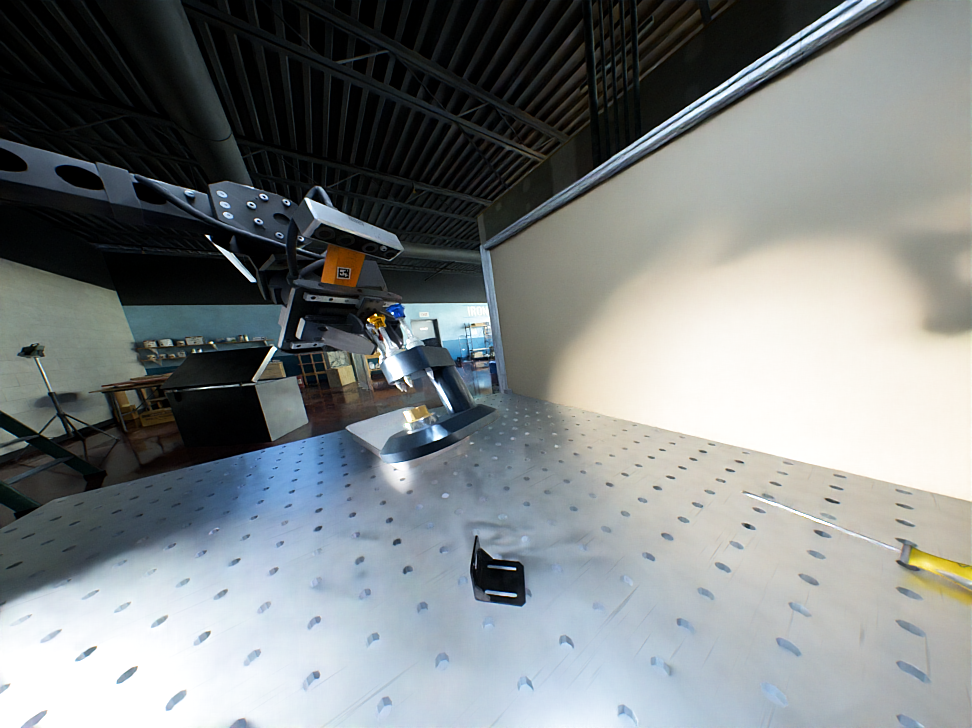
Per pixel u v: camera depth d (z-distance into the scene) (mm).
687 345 546
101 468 2155
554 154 2040
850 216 355
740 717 169
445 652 218
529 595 266
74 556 370
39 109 2125
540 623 233
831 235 371
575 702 182
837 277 374
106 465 2212
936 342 324
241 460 660
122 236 4257
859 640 202
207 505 470
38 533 432
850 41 329
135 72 1919
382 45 1837
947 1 280
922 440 345
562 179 2029
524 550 313
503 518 380
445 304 8320
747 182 428
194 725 188
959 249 301
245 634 246
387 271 7268
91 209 175
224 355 2565
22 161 157
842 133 347
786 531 307
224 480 560
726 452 492
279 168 3016
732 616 226
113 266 4643
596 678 194
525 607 248
